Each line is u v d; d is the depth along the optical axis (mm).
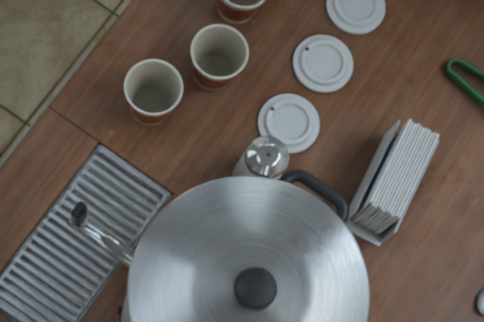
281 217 1229
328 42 1725
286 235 1222
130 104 1609
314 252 1223
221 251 1208
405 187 1577
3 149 2562
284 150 1562
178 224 1218
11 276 1613
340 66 1724
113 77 1692
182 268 1202
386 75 1741
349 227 1680
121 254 1458
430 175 1716
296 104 1699
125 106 1684
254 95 1711
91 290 1622
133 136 1676
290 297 1205
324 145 1706
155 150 1675
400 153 1587
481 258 1697
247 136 1696
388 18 1762
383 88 1736
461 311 1676
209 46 1688
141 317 1195
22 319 1602
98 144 1677
